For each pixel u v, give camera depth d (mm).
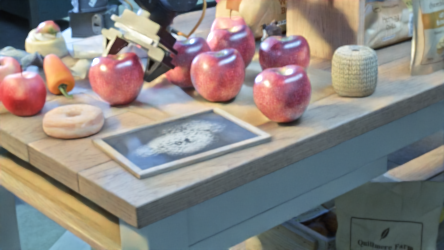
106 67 1311
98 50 1544
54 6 4731
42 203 1357
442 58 1456
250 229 1254
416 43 1429
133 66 1322
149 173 1097
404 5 1609
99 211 1294
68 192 1360
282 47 1380
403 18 1605
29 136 1245
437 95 1409
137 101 1370
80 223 1290
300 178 1301
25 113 1311
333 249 1875
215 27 1594
